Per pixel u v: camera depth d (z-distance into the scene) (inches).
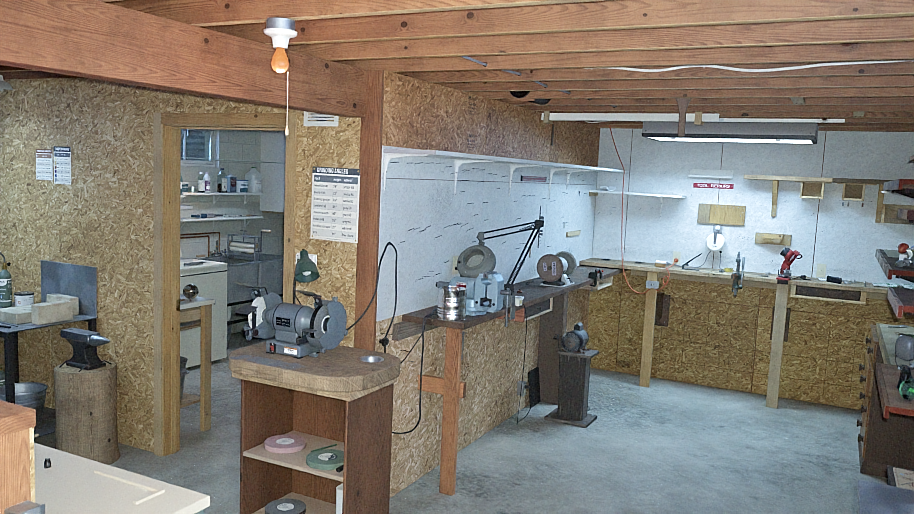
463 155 156.01
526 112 215.50
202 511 84.41
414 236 164.83
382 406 143.14
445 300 158.04
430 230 171.06
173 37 106.24
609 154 280.19
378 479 144.28
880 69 126.13
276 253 343.09
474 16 106.37
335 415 152.71
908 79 138.06
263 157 327.05
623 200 279.26
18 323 178.27
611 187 277.46
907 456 188.57
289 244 160.71
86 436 173.52
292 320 141.99
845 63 128.15
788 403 253.88
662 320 274.89
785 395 259.69
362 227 152.73
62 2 90.99
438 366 180.78
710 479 184.83
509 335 219.41
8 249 204.77
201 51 111.02
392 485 166.18
